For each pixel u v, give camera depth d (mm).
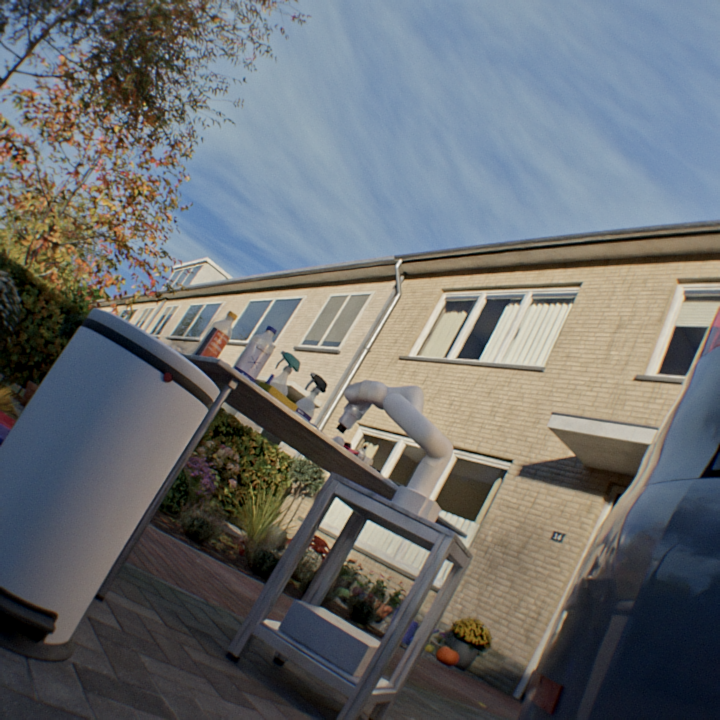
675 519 446
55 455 994
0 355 7048
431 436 1883
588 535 5764
